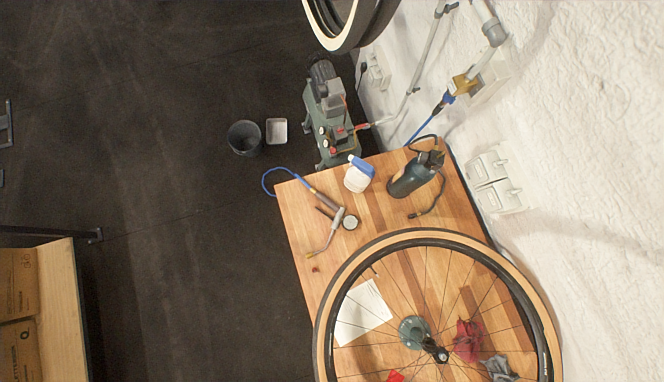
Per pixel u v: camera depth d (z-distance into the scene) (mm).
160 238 1747
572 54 439
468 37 722
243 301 1663
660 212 390
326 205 932
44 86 1989
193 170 1843
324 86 1201
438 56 926
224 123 1915
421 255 895
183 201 1798
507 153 676
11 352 1302
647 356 504
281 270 1700
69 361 1410
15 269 1396
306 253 899
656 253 426
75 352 1418
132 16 2113
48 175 1843
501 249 904
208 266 1708
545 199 625
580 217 548
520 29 543
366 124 1310
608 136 423
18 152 1881
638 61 345
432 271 884
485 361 823
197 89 1973
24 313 1385
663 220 391
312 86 1467
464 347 824
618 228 475
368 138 1882
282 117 1921
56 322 1450
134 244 1741
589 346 659
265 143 1880
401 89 1294
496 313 855
